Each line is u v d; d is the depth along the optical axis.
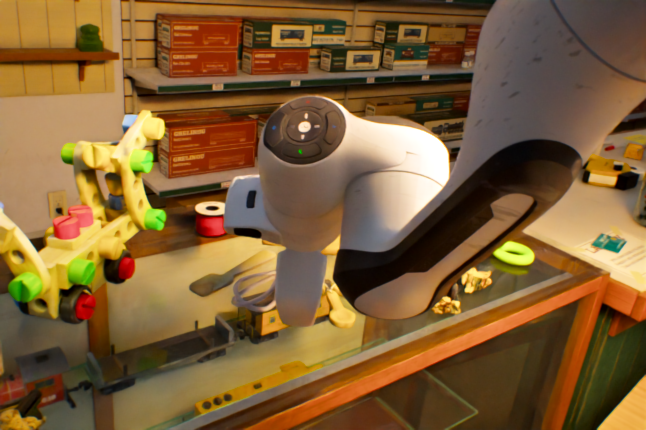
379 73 2.908
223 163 2.627
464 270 0.455
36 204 2.445
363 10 3.072
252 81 2.423
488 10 3.631
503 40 0.352
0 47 2.149
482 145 0.372
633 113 4.720
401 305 0.495
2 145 2.285
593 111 0.343
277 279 0.652
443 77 3.099
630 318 1.130
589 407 1.214
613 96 0.335
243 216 0.624
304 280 0.651
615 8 0.294
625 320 1.118
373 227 0.496
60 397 0.905
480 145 0.374
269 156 0.499
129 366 0.987
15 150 2.320
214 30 2.371
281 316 0.672
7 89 2.213
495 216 0.395
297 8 2.834
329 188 0.519
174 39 2.285
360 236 0.501
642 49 0.302
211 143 2.552
